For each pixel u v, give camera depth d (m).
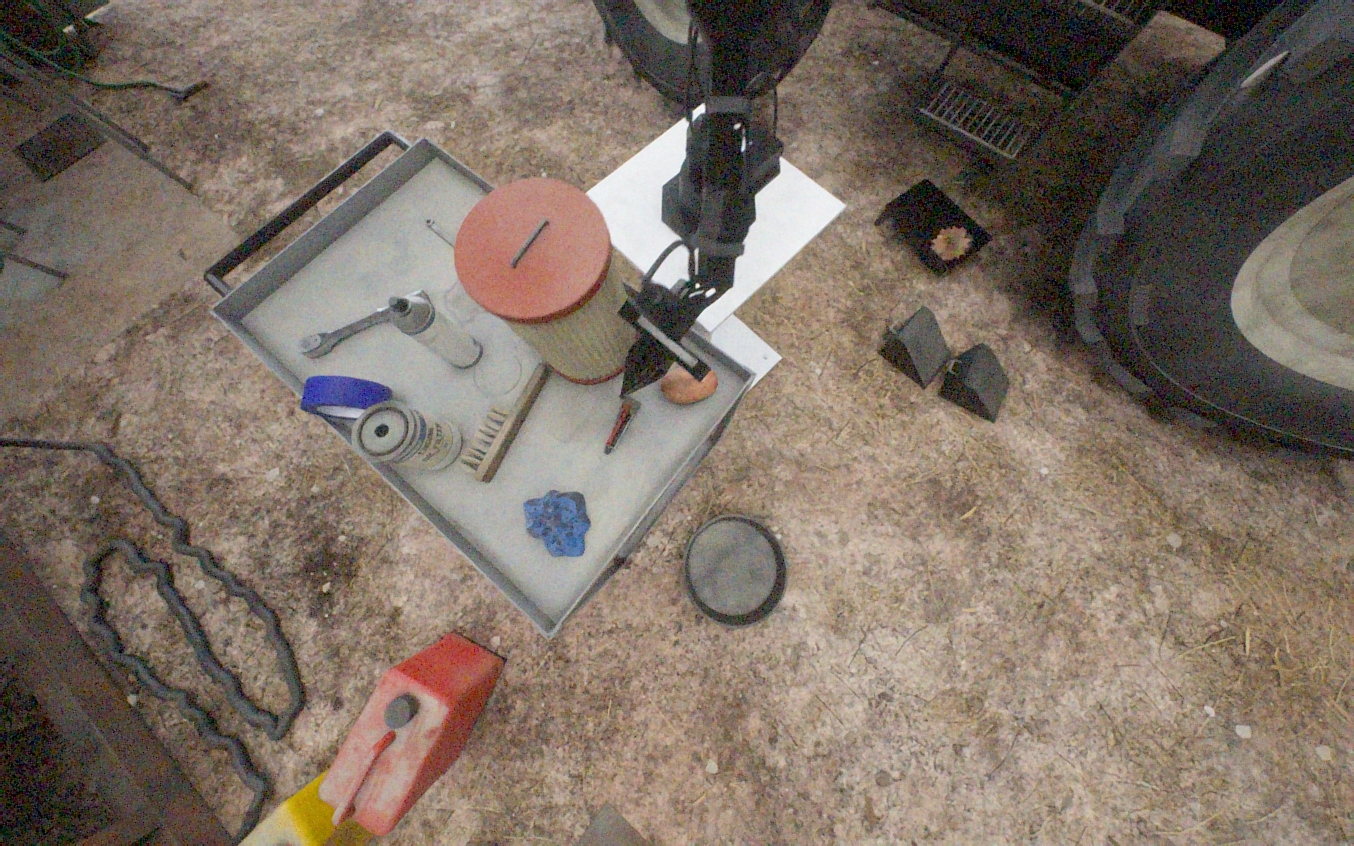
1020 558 1.400
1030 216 1.797
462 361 0.702
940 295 1.687
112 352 1.622
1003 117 1.291
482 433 0.697
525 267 0.449
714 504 1.452
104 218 1.800
